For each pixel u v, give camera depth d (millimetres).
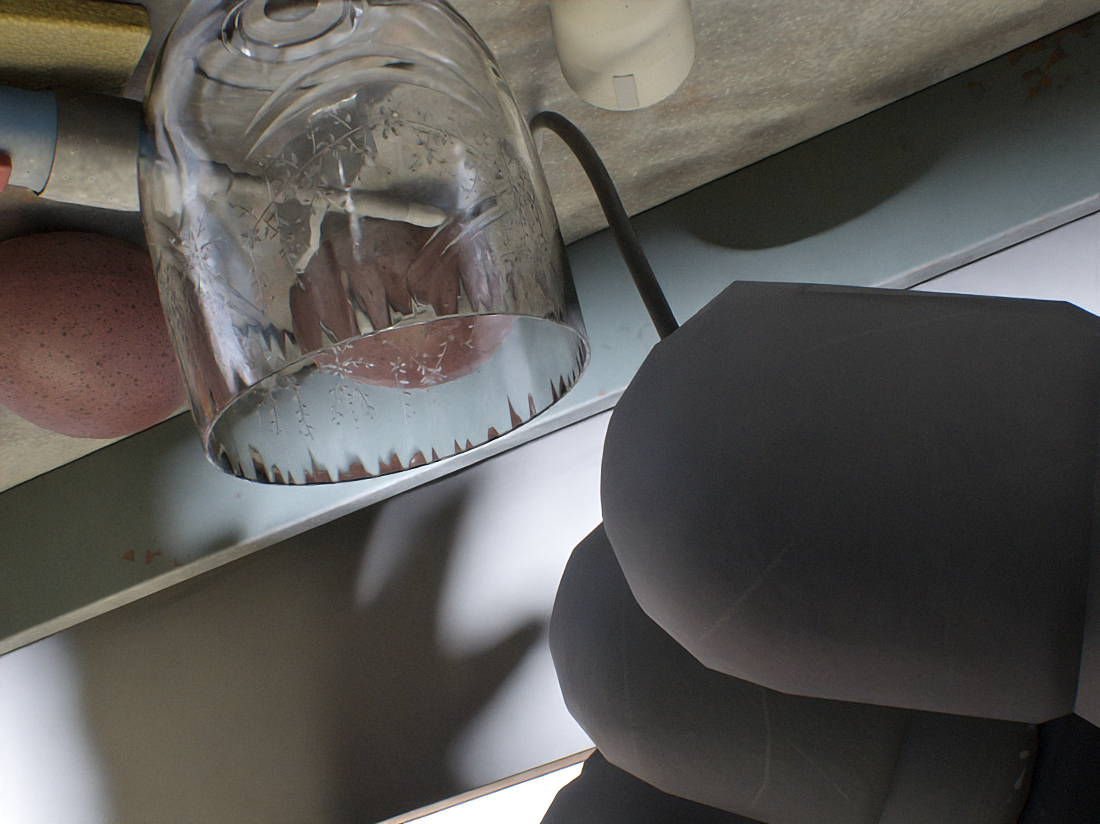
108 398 419
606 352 529
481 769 548
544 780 425
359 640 576
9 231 431
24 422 552
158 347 422
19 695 622
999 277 524
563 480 562
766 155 525
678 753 59
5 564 596
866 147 514
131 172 348
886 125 513
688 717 58
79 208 431
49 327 405
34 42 338
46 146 339
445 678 560
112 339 413
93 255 418
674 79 391
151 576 572
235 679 590
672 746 59
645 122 479
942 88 509
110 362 414
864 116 517
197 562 568
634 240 337
